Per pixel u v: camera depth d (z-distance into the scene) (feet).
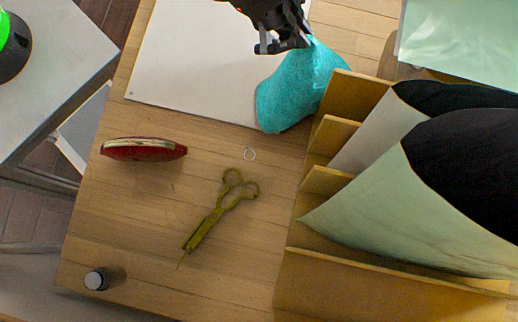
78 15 2.516
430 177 1.304
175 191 2.235
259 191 2.236
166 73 2.324
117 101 2.309
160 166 2.255
